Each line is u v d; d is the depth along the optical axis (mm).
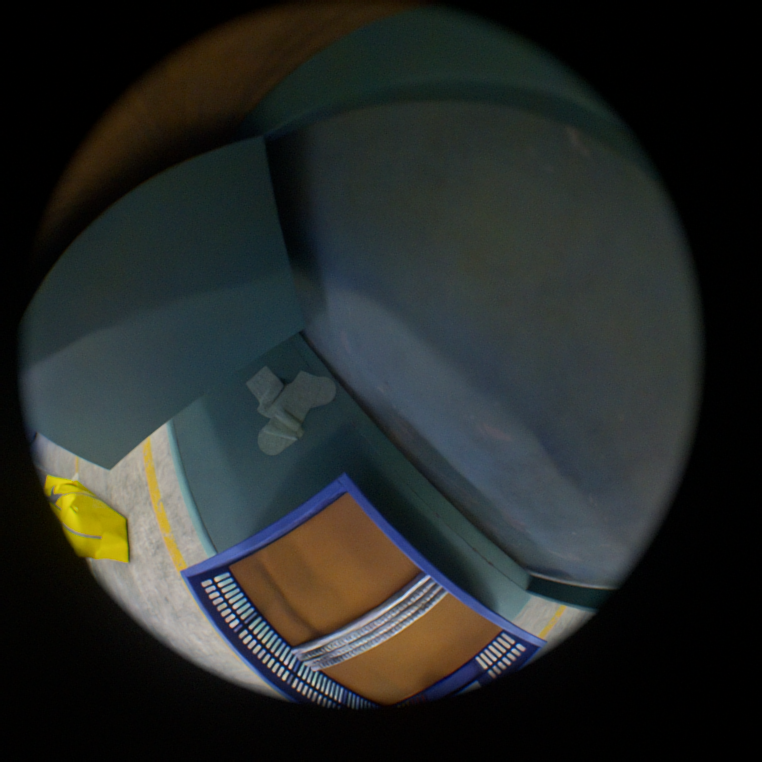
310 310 547
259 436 509
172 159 172
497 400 181
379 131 117
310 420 546
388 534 217
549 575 169
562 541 133
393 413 445
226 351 287
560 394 114
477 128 68
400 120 98
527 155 58
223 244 194
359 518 330
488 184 90
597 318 71
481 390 195
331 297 388
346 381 627
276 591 213
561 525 135
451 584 155
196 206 142
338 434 522
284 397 583
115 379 149
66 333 65
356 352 432
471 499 342
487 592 219
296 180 255
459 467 319
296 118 103
